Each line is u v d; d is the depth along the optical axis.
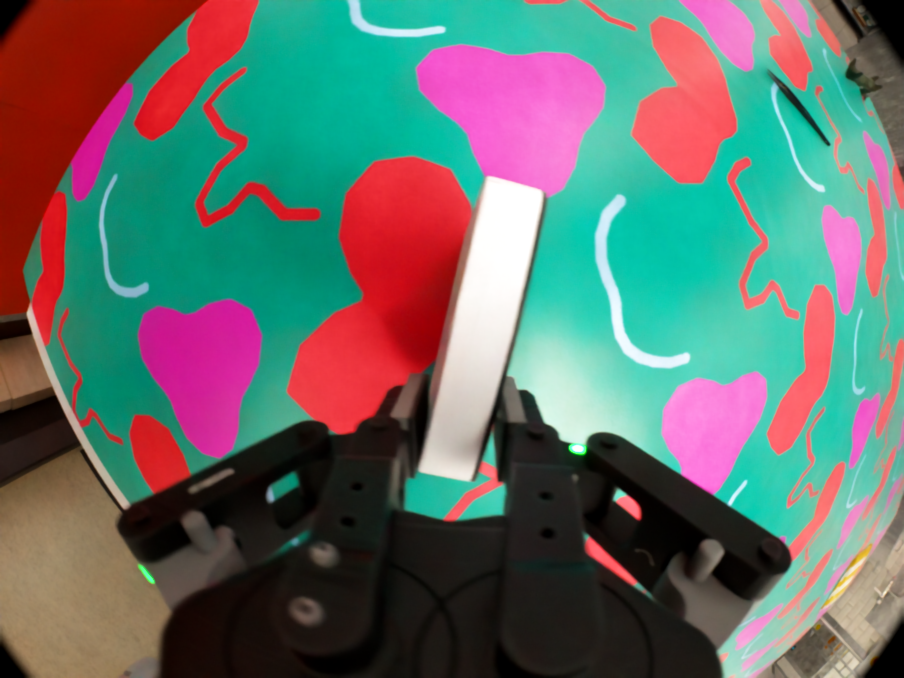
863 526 0.274
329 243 0.200
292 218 0.198
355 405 0.215
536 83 0.183
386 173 0.194
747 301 0.204
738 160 0.187
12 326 0.815
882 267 0.193
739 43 0.164
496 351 0.098
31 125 0.142
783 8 0.139
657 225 0.197
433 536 0.052
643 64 0.177
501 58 0.181
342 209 0.197
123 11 0.142
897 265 0.190
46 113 0.154
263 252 0.201
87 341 0.210
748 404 0.217
